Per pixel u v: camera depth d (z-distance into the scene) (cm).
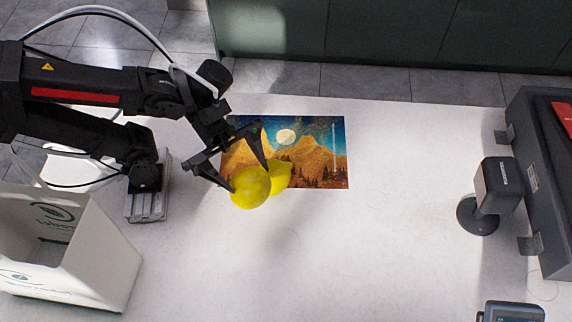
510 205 77.1
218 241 88.9
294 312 80.9
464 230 89.5
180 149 101.7
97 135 73.7
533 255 86.2
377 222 90.8
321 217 91.6
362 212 92.1
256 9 211.3
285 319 80.3
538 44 213.6
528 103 94.1
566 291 82.4
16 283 72.3
